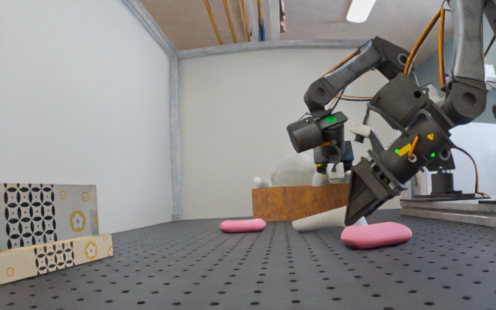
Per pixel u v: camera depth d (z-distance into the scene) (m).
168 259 0.357
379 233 0.353
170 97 1.225
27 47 0.415
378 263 0.276
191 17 2.186
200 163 1.261
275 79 1.232
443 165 0.718
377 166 0.463
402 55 0.699
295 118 1.235
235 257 0.355
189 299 0.202
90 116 0.655
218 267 0.304
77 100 0.597
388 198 0.493
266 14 2.238
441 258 0.269
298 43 1.190
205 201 1.267
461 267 0.228
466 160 1.796
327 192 0.891
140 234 0.693
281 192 0.909
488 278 0.188
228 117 1.248
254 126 1.245
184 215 1.274
